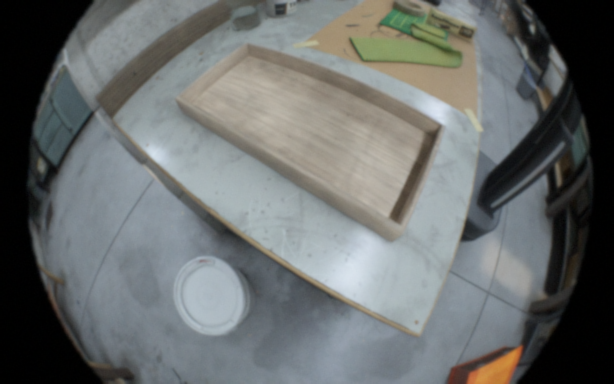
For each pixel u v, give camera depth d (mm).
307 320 942
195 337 881
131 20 268
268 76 349
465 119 323
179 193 709
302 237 247
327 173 270
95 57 240
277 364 844
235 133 266
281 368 834
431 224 249
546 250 971
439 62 387
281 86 337
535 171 542
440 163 285
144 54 342
